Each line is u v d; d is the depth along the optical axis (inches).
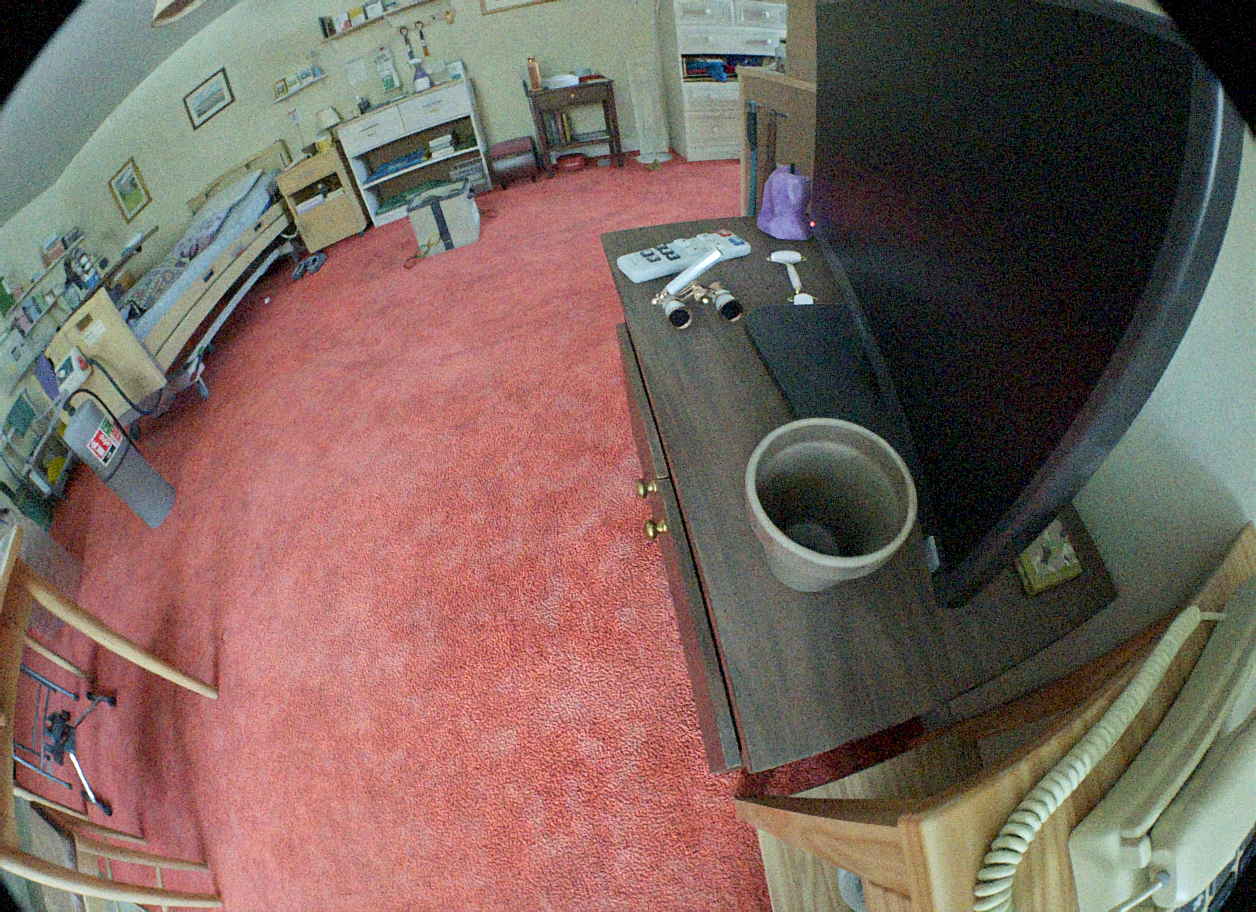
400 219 104.24
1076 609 10.80
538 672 34.25
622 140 109.14
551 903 23.72
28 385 53.31
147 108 47.45
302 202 90.30
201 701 33.67
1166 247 2.04
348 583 40.70
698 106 88.01
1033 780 3.54
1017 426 6.55
